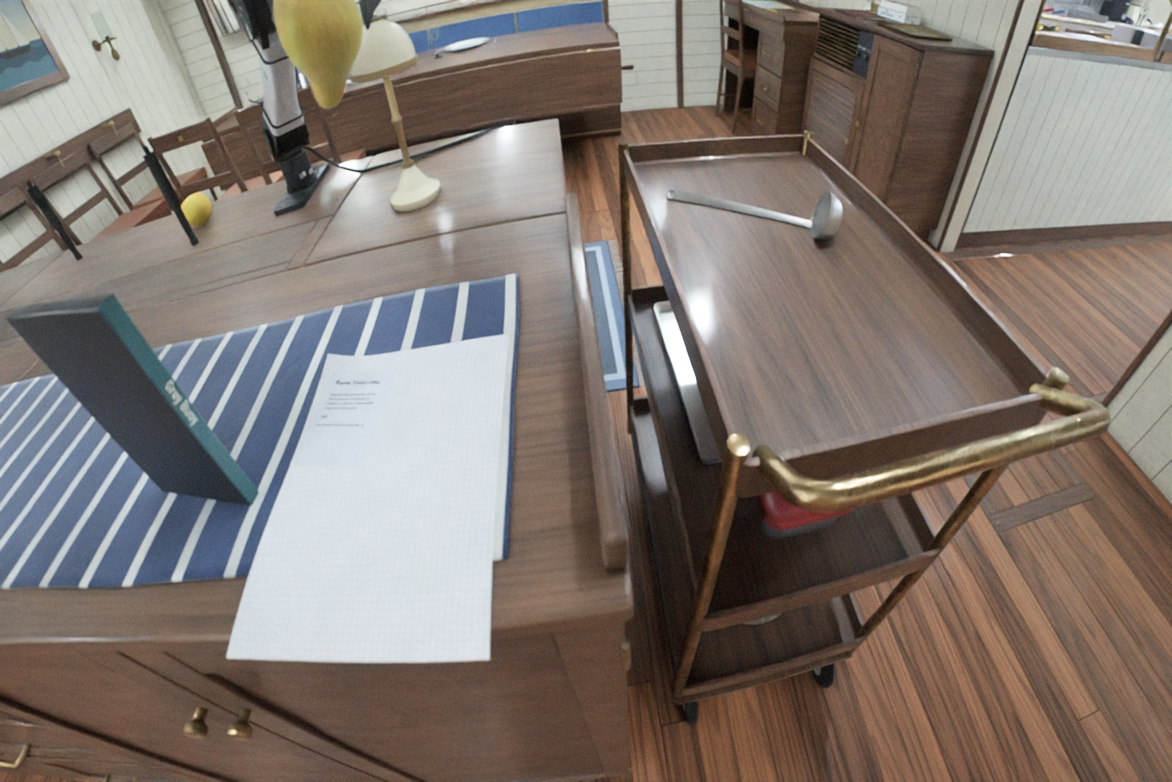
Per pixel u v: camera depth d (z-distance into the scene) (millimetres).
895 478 309
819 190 794
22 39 1766
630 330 1133
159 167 662
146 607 293
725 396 485
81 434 430
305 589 302
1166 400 1112
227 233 769
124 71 2466
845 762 865
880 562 644
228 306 583
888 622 1049
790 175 839
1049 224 2088
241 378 469
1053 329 1700
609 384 1680
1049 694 863
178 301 617
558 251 577
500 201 691
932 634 1009
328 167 918
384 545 323
